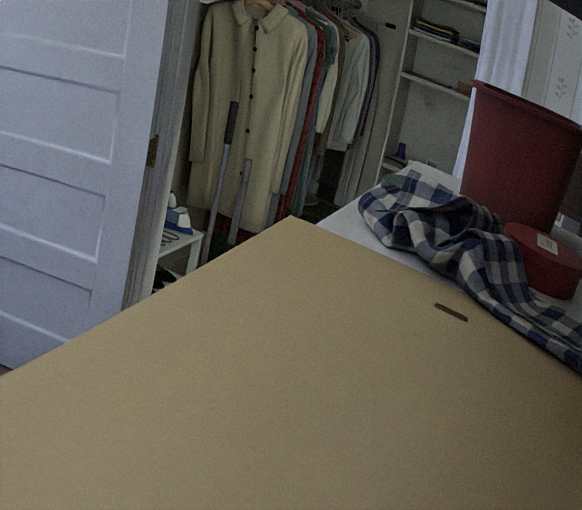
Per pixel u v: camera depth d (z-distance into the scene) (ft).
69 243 7.704
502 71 4.138
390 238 1.225
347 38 10.227
